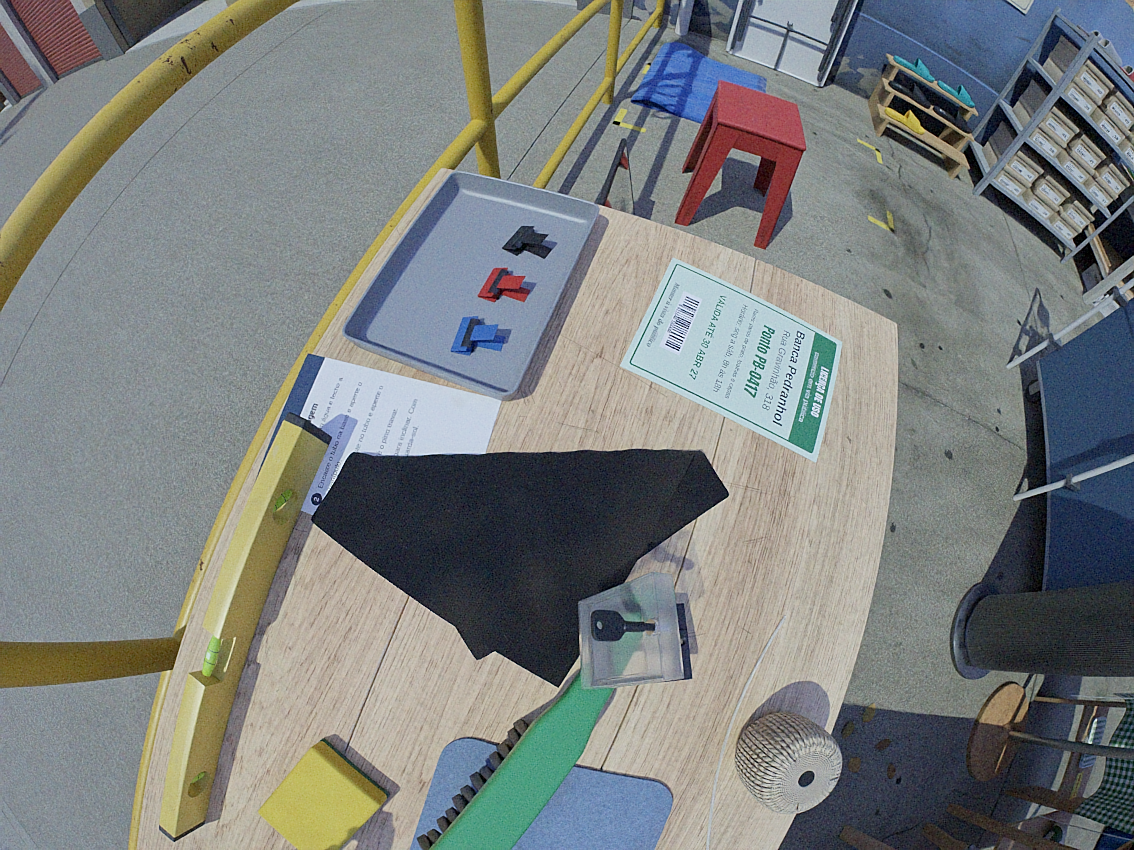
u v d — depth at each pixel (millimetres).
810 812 747
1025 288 1376
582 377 404
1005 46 1026
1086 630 452
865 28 1471
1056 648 519
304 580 338
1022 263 1439
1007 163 1347
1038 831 370
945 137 1661
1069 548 738
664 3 1851
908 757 768
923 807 688
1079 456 794
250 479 369
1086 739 455
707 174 1185
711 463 375
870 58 1610
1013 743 685
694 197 1276
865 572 334
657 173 1486
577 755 237
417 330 417
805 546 346
